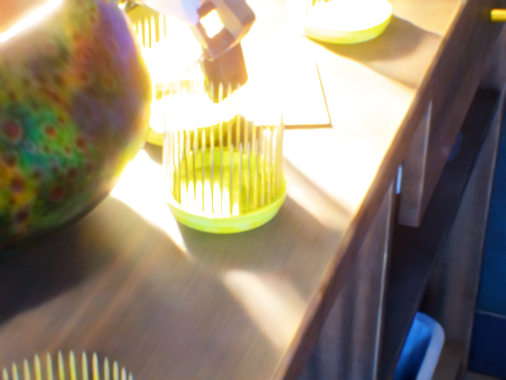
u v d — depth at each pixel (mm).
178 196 816
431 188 1129
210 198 815
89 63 736
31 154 689
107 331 720
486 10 1241
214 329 723
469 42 1173
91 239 789
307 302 744
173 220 807
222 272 765
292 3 1025
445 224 1504
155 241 789
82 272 763
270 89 938
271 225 805
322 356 1182
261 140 834
